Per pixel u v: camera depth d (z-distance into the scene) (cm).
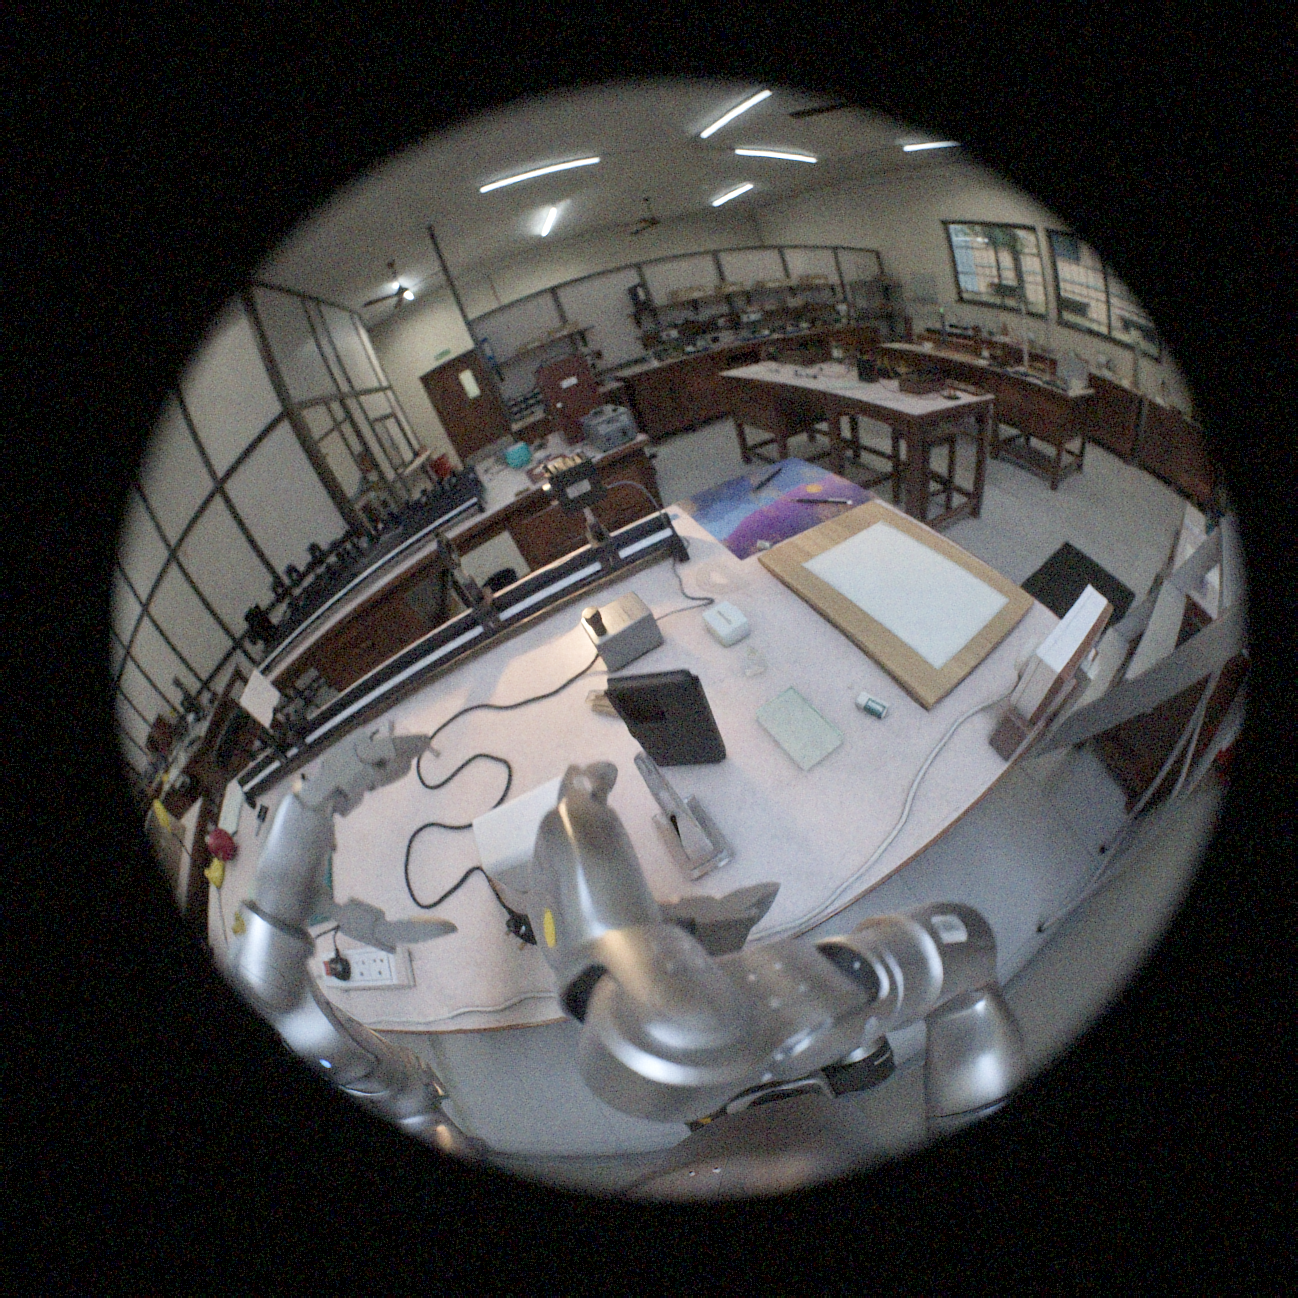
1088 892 44.0
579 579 76.1
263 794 66.7
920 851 33.9
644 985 8.5
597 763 25.7
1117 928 31.1
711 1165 8.4
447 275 237.2
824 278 354.3
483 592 74.1
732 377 243.3
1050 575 150.9
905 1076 43.6
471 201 176.2
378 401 342.8
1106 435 204.5
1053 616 46.3
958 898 83.9
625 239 459.1
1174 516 134.6
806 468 95.9
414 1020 27.2
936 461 252.6
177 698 183.8
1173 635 31.9
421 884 44.1
